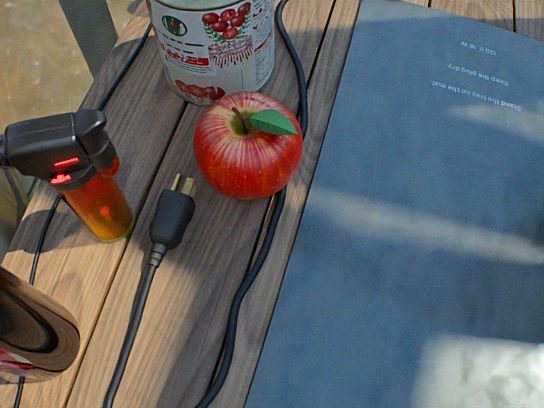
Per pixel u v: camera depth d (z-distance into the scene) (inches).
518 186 15.47
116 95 17.44
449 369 13.14
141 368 13.51
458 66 17.57
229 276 14.62
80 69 58.21
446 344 13.44
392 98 16.95
